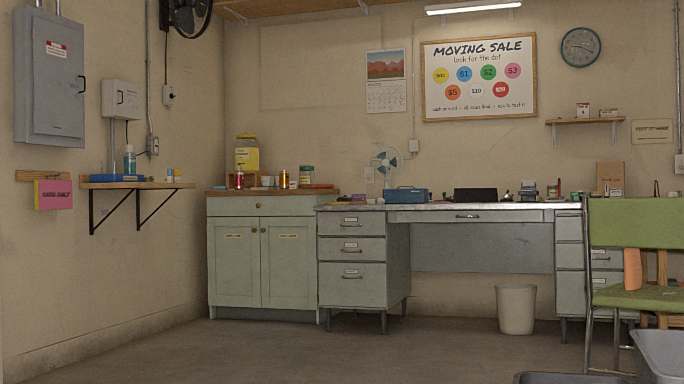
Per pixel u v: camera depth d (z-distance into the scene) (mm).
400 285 4048
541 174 4140
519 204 3477
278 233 4182
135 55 3774
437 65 4331
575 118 3916
